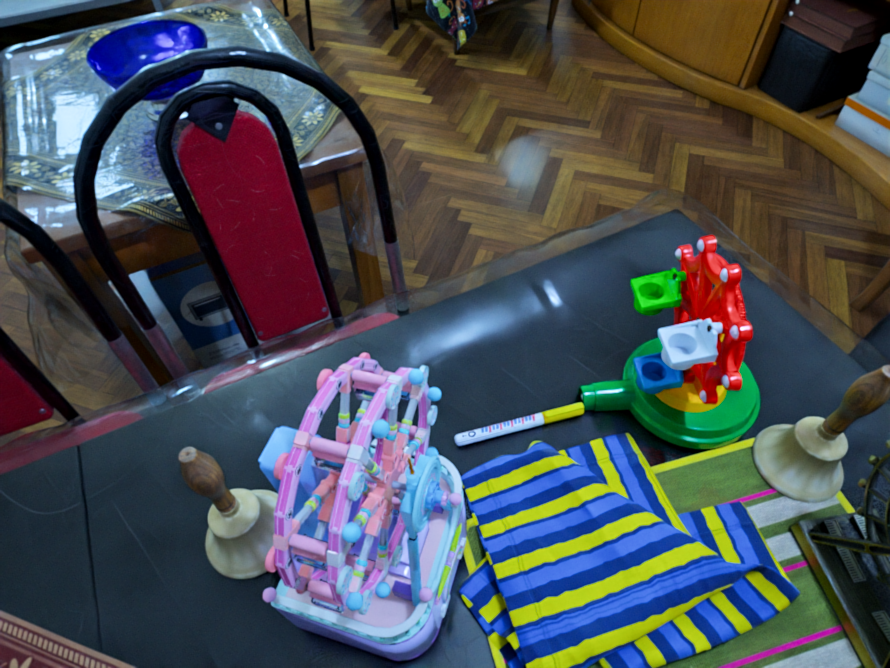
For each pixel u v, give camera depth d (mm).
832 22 1941
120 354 901
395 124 2315
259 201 841
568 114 2330
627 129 2255
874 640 457
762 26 2105
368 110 2383
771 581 482
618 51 2639
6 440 1472
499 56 2636
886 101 1940
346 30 2832
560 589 484
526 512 536
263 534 510
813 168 2078
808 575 504
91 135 694
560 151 2177
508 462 561
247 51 715
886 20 1943
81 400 1541
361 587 365
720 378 513
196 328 1472
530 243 1873
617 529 507
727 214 1936
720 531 527
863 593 479
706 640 465
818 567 498
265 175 820
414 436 437
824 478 534
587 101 2386
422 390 395
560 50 2657
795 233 1872
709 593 476
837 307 1677
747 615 476
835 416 498
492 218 1952
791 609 488
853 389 469
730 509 540
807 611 487
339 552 301
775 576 480
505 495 550
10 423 898
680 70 2395
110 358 1625
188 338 1483
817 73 2041
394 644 420
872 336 1037
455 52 2642
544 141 2219
